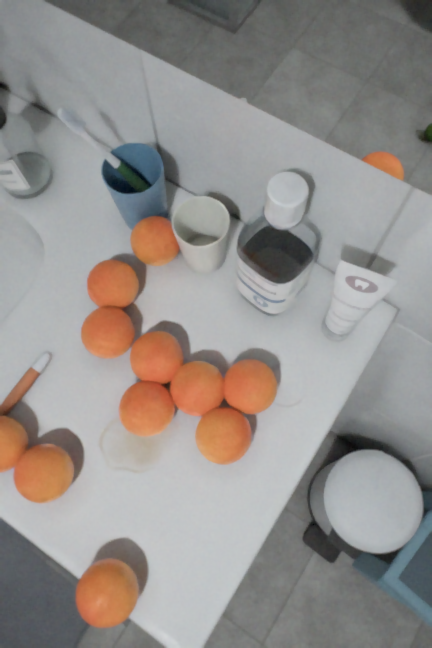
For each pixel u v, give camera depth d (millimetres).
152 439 598
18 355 636
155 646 1274
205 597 543
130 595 502
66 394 619
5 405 604
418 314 634
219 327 640
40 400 617
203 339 636
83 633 1276
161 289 659
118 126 676
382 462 1123
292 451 589
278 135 504
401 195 474
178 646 530
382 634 1267
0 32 649
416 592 1110
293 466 584
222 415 549
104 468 589
